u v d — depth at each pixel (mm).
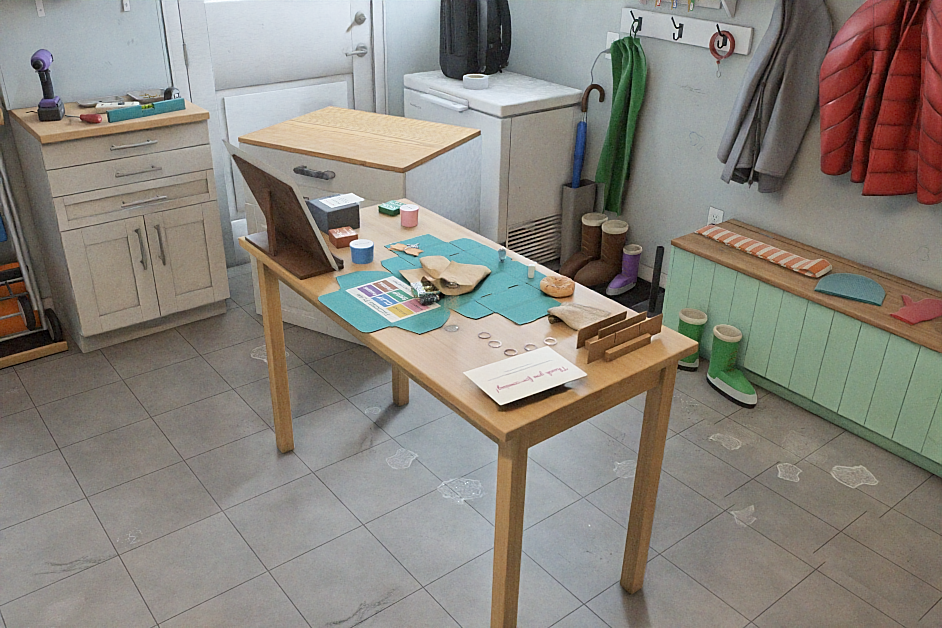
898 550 2380
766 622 2137
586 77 3892
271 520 2440
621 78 3642
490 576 2260
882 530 2453
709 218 3548
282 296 3476
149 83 3361
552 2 3933
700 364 3289
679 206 3664
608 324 1883
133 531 2388
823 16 2858
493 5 3894
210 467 2654
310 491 2560
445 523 2444
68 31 3108
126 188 3066
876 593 2232
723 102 3342
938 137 2537
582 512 2498
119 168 3023
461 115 3766
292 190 2031
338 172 3072
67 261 3032
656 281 3475
